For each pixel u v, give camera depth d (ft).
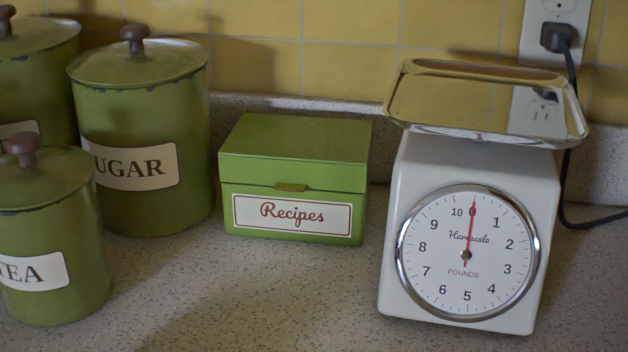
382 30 2.128
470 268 1.573
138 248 1.994
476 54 2.099
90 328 1.649
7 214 1.458
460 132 1.433
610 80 2.035
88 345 1.589
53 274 1.567
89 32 2.357
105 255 1.731
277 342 1.617
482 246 1.555
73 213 1.549
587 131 1.413
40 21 2.098
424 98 1.666
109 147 1.885
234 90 2.353
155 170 1.928
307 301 1.767
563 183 1.883
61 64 1.982
